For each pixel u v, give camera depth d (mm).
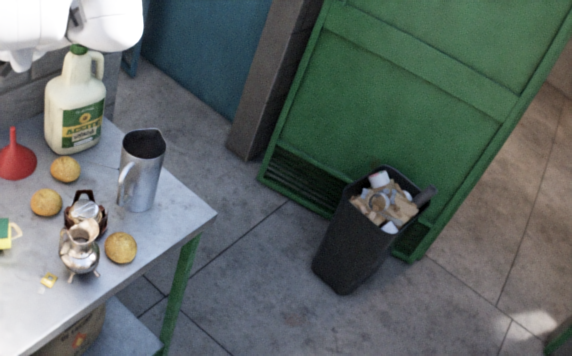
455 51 1930
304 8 2208
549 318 2555
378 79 2130
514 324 2446
